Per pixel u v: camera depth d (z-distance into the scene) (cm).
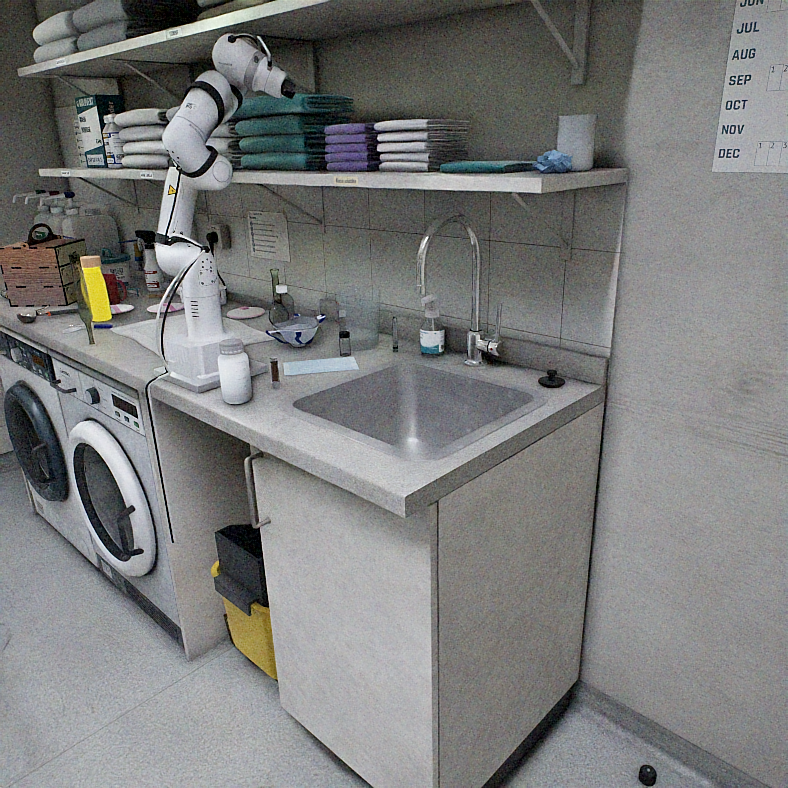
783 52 105.1
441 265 165.1
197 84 134.7
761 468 125.9
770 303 116.8
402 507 100.4
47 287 225.5
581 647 170.1
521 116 139.8
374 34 160.6
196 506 183.7
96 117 230.6
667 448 138.1
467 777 137.5
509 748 149.9
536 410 129.4
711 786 152.9
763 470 125.8
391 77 160.7
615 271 133.9
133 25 190.6
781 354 117.9
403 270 174.6
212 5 161.8
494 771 146.8
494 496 118.7
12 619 214.7
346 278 191.1
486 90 143.8
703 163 117.9
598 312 139.1
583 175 115.2
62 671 192.7
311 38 170.4
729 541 134.4
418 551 110.3
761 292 117.3
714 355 126.1
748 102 110.4
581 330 143.0
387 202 171.7
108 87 257.7
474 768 139.0
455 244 160.2
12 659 197.8
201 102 135.3
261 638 172.9
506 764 155.3
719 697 146.2
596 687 170.4
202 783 157.5
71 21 212.7
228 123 175.4
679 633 148.7
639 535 148.7
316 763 161.8
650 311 132.3
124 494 181.2
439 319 170.6
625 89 123.6
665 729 158.5
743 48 108.7
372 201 175.3
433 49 150.2
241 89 146.3
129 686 186.6
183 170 143.7
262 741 168.2
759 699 139.7
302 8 132.4
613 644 162.6
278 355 167.7
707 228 120.5
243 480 193.6
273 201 204.5
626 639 159.4
